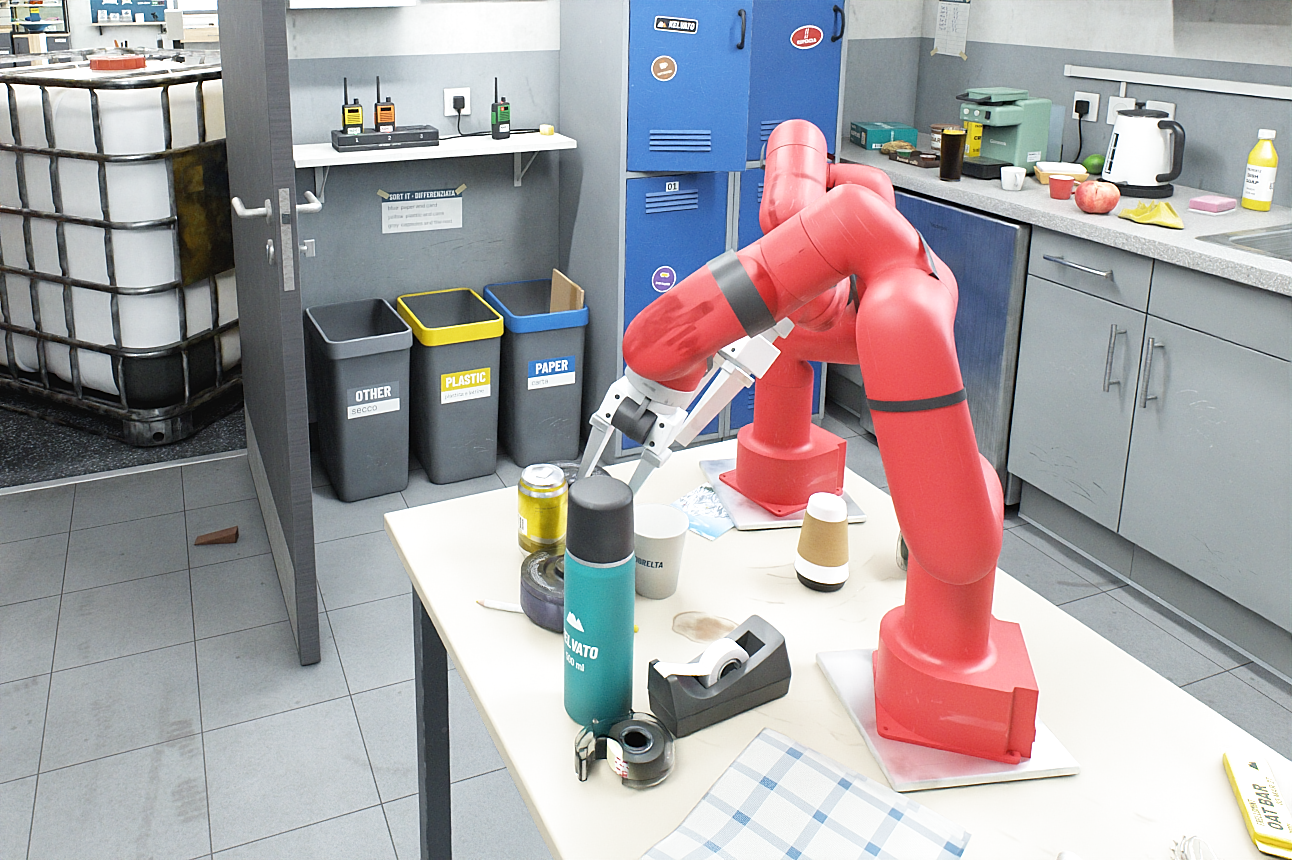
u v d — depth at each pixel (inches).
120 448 126.08
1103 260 93.83
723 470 59.34
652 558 47.21
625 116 110.17
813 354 53.92
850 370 130.34
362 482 112.72
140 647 88.74
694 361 38.90
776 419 55.07
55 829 69.90
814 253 37.50
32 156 125.92
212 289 130.22
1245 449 82.68
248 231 97.66
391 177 121.36
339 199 119.65
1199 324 85.54
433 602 47.86
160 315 124.32
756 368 46.27
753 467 55.54
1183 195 104.22
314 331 113.54
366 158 109.74
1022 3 127.58
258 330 96.46
